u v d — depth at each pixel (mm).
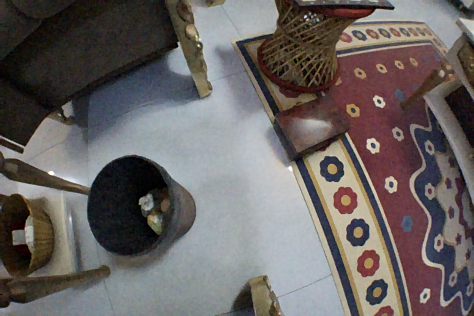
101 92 793
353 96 683
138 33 511
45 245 368
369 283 455
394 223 510
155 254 546
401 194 539
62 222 437
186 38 514
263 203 581
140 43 539
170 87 759
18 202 396
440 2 1073
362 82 705
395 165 576
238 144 652
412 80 700
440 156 565
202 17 920
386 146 603
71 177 656
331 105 579
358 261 486
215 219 574
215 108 707
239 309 475
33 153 718
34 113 488
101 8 394
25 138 491
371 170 580
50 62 437
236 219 570
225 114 695
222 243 548
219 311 475
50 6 233
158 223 513
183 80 766
